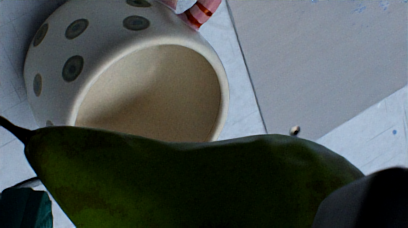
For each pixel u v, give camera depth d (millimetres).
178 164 255
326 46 659
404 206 86
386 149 735
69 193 256
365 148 724
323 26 650
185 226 246
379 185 88
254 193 243
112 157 256
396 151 741
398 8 673
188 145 263
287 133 679
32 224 235
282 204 241
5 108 573
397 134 733
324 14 646
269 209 240
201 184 250
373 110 710
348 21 658
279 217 239
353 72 681
